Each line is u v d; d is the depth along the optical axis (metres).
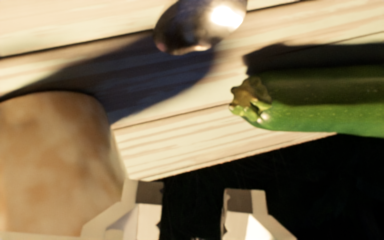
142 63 0.371
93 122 0.363
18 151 0.341
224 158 0.537
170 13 0.329
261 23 0.375
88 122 0.360
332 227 3.512
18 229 0.327
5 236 0.225
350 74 0.438
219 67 0.403
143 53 0.362
